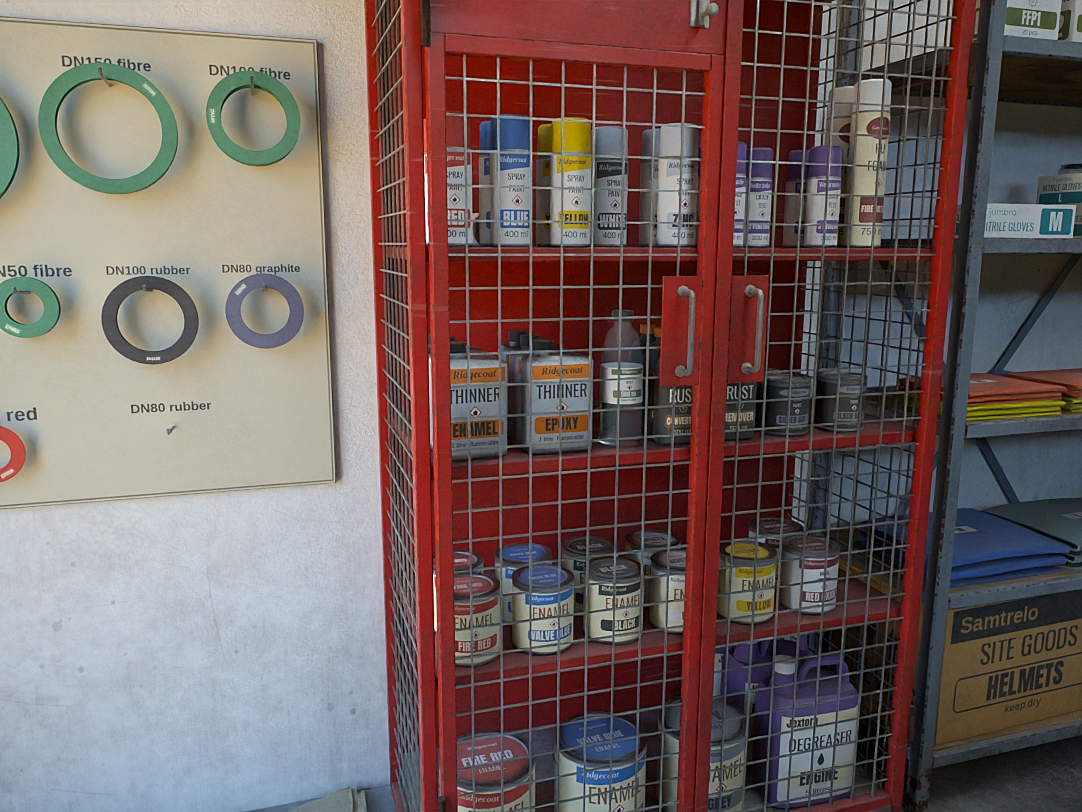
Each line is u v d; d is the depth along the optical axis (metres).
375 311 1.705
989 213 1.638
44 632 1.648
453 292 1.761
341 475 1.770
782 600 1.684
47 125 1.448
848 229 1.467
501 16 1.217
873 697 1.821
